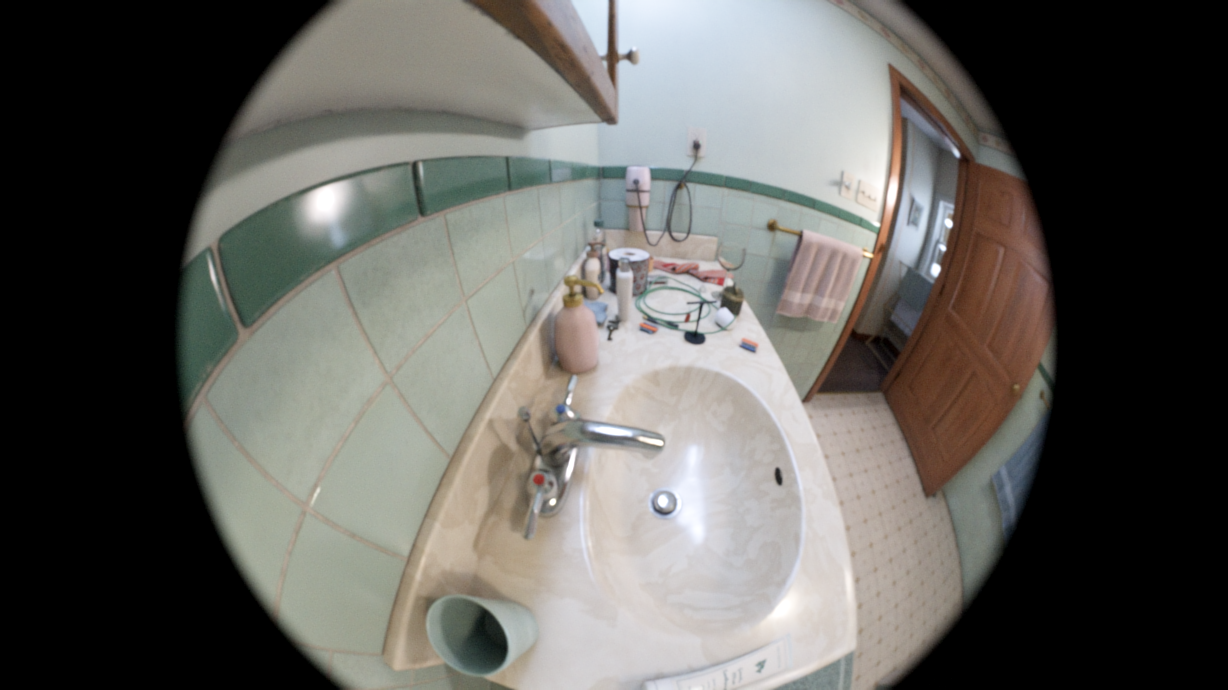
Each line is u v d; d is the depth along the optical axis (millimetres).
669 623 161
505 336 309
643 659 111
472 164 181
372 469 104
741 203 803
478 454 225
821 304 881
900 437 972
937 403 691
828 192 688
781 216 797
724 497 364
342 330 91
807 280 842
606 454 367
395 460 128
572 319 389
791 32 291
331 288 80
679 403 487
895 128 354
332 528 55
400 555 103
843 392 1401
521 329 355
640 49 496
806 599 128
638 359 477
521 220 314
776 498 287
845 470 934
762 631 114
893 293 1559
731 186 768
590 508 268
